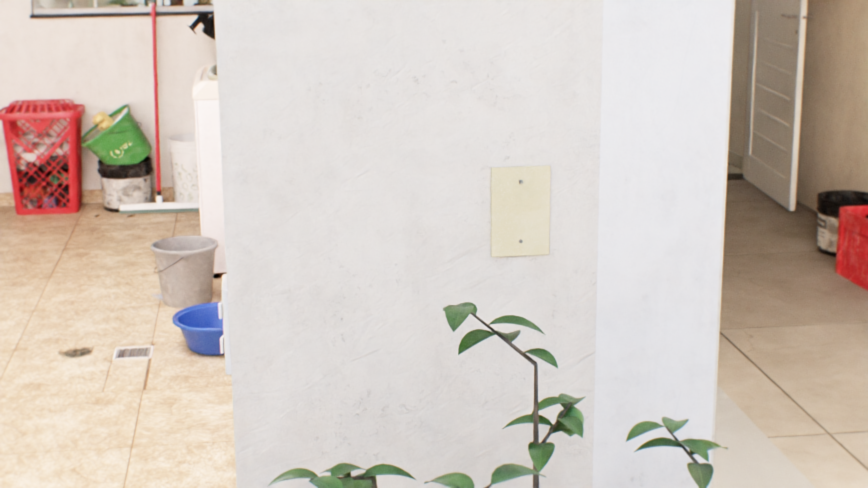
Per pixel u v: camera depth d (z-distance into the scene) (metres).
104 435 4.599
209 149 6.260
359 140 1.845
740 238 7.075
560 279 1.931
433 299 1.914
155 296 6.158
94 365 5.274
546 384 1.967
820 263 6.599
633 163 1.903
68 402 4.897
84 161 7.939
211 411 4.802
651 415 2.000
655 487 2.030
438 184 1.874
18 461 4.396
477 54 1.837
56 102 7.634
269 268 1.873
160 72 7.871
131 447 4.502
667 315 1.965
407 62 1.828
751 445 4.225
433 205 1.881
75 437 4.584
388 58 1.823
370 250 1.885
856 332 5.584
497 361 1.949
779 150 7.785
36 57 7.762
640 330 1.965
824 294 6.103
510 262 1.915
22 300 6.115
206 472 4.302
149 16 7.787
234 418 1.919
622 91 1.876
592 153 1.892
